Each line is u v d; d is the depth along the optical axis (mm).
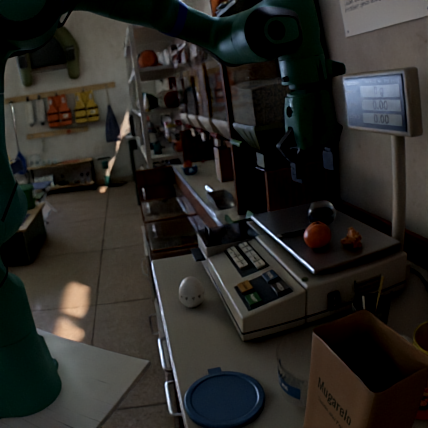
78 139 6177
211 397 451
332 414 284
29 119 5990
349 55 912
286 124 642
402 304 545
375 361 317
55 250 3476
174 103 2827
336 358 288
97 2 510
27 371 489
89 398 507
